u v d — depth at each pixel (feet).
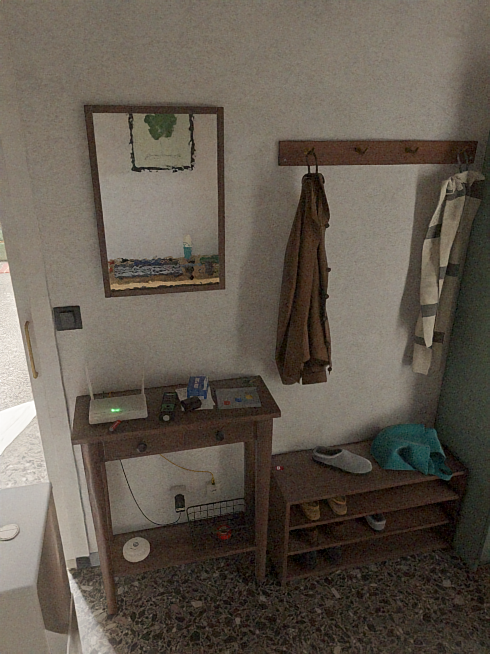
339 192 5.784
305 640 6.019
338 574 6.898
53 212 5.107
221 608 6.404
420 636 6.078
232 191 5.474
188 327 5.976
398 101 5.541
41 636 3.726
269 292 6.060
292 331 5.811
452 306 6.824
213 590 6.648
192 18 4.743
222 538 6.593
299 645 5.962
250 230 5.697
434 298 6.266
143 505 6.842
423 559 7.146
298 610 6.387
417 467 6.622
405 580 6.817
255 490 6.232
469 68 5.594
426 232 6.063
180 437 5.562
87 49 4.632
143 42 4.721
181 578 6.817
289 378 6.302
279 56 5.061
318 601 6.509
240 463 6.975
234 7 4.794
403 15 5.202
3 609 3.536
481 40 5.505
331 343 6.571
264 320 6.192
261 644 5.969
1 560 3.721
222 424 5.476
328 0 4.972
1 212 5.109
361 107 5.465
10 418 10.320
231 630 6.129
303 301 5.619
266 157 5.422
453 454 7.133
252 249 5.792
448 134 5.838
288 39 5.020
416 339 6.726
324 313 5.718
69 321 5.542
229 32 4.866
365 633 6.108
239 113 5.178
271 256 5.884
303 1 4.921
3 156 4.919
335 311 6.395
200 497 7.035
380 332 6.696
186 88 4.965
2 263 21.438
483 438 6.478
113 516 6.789
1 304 16.740
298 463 6.820
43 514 4.156
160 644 5.959
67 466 6.263
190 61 4.880
